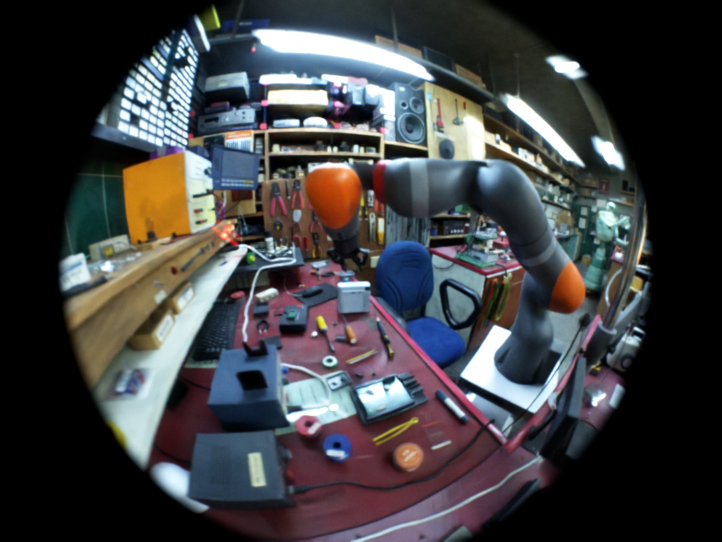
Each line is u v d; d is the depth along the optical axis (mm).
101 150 244
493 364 633
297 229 1390
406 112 1395
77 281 120
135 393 143
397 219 1564
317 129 1224
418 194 373
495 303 1388
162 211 427
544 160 2585
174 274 340
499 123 1708
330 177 388
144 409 130
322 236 1467
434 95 1373
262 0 599
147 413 127
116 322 150
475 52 1191
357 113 1393
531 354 497
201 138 955
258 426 319
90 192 271
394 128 1405
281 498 154
